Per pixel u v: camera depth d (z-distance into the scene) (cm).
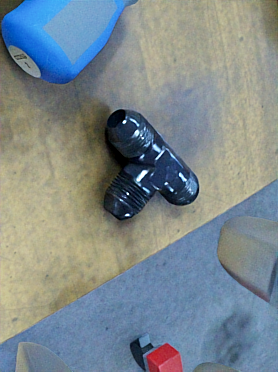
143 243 36.9
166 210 36.8
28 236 33.3
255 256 22.4
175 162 33.0
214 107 35.7
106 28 27.2
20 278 34.1
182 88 34.2
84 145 32.8
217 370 25.4
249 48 35.3
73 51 26.6
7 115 30.3
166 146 32.8
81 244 35.0
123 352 167.8
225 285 176.3
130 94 32.9
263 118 37.7
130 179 32.9
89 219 34.6
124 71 32.2
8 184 31.7
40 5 26.3
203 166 36.9
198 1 32.6
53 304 35.7
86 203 34.2
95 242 35.4
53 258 34.5
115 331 163.7
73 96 31.5
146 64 32.7
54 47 26.1
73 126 32.1
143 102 33.4
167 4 31.9
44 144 31.8
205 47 33.9
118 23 31.1
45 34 26.0
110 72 31.9
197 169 36.8
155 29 32.1
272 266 21.8
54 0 26.3
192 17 32.8
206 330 179.7
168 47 32.9
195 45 33.6
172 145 35.3
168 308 169.3
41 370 18.8
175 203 35.0
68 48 26.4
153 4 31.5
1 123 30.4
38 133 31.4
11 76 29.7
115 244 36.1
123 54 31.9
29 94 30.4
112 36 31.2
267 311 189.7
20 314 34.9
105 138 33.2
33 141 31.5
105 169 33.9
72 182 33.3
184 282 168.4
